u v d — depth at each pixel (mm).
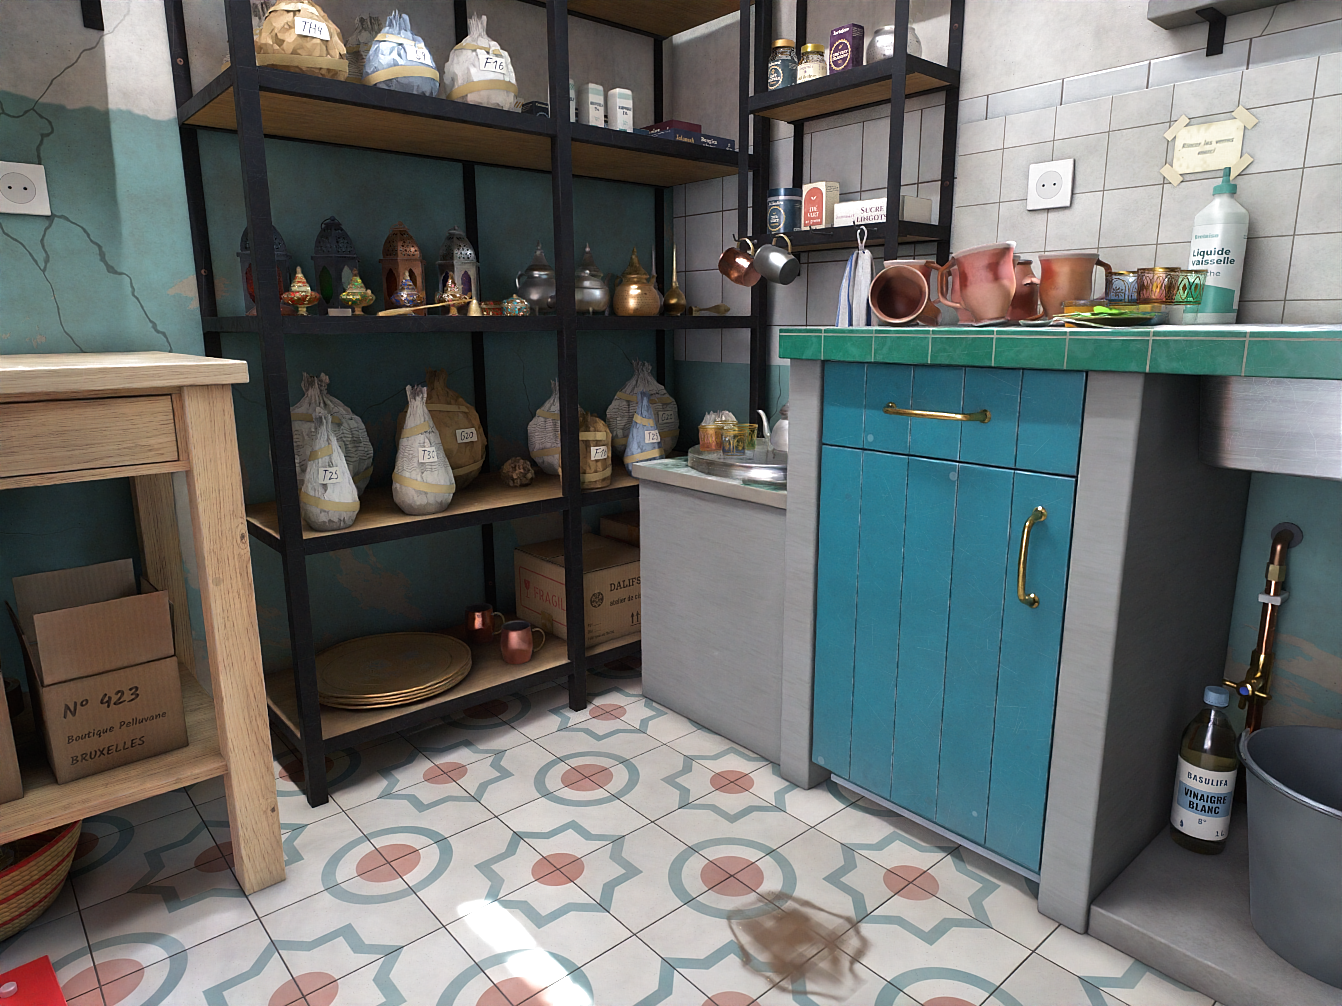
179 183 1608
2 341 1471
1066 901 1228
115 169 1539
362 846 1437
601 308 1856
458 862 1393
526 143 1767
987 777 1306
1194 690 1394
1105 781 1182
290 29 1365
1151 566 1173
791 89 1802
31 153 1458
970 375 1235
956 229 1754
